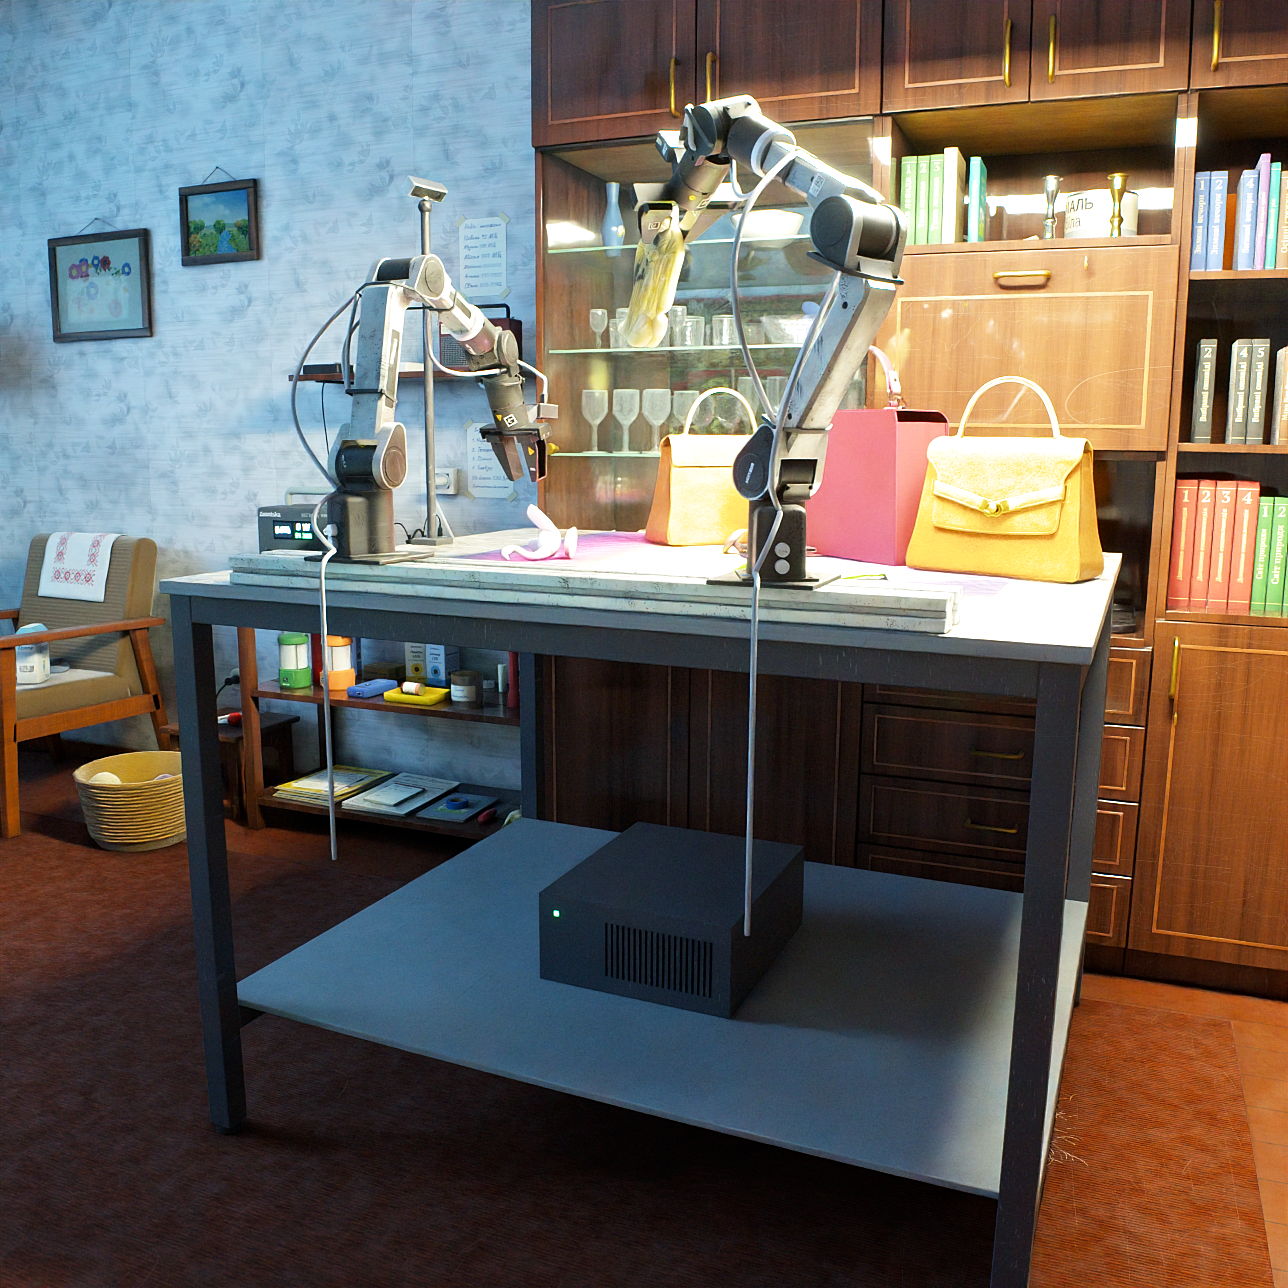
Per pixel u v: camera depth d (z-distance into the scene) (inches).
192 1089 78.08
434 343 129.30
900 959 78.86
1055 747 48.13
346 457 61.98
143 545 143.86
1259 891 89.11
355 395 62.43
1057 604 58.54
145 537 144.81
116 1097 76.83
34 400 154.37
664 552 83.46
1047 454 67.56
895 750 98.63
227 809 138.55
